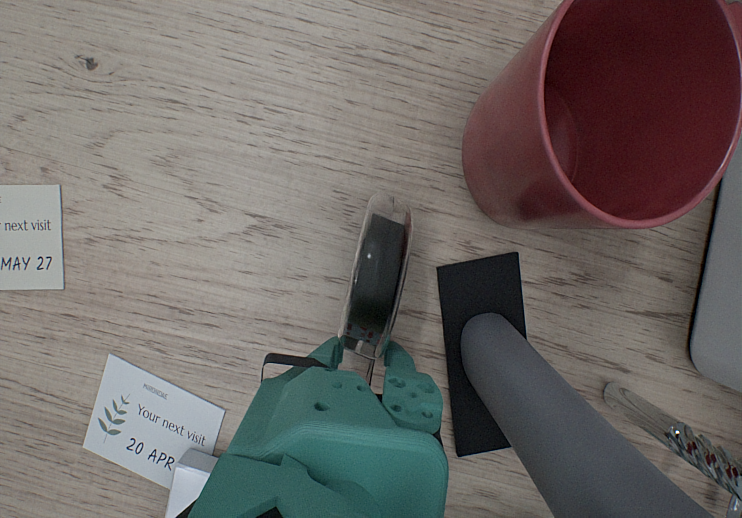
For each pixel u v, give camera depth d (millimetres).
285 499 79
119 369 222
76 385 224
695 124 140
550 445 123
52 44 215
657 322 225
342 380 110
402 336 224
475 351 195
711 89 134
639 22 147
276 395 114
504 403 158
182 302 222
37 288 220
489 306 220
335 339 177
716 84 132
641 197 152
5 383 223
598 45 169
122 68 216
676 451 174
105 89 217
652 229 222
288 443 91
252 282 222
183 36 216
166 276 221
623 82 172
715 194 222
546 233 222
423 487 91
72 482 226
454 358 221
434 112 219
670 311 225
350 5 216
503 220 204
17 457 225
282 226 221
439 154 220
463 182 220
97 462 226
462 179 220
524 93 133
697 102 139
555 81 209
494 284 219
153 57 216
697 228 223
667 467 229
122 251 221
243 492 78
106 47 216
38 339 222
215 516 72
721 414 227
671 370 226
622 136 180
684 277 224
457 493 228
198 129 218
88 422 225
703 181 127
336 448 90
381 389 225
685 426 176
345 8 216
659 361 226
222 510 73
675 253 223
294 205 220
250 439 96
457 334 220
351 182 220
